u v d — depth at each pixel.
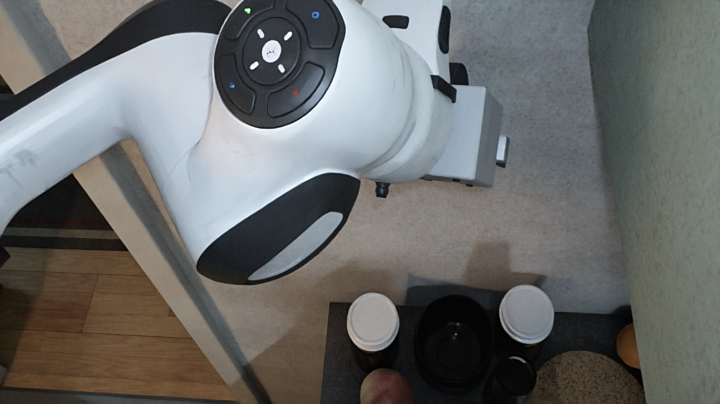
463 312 0.962
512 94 0.608
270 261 0.370
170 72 0.373
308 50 0.297
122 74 0.380
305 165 0.332
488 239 0.831
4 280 2.145
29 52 0.585
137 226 0.835
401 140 0.383
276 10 0.305
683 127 0.334
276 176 0.332
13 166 0.364
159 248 0.886
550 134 0.651
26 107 0.367
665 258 0.354
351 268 0.929
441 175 0.471
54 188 2.316
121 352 1.985
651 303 0.374
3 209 0.378
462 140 0.465
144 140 0.382
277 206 0.344
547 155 0.679
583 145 0.661
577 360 0.940
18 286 2.130
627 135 0.424
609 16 0.470
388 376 0.888
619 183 0.438
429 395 0.941
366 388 0.890
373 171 0.403
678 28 0.343
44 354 2.001
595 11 0.509
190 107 0.365
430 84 0.398
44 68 0.606
